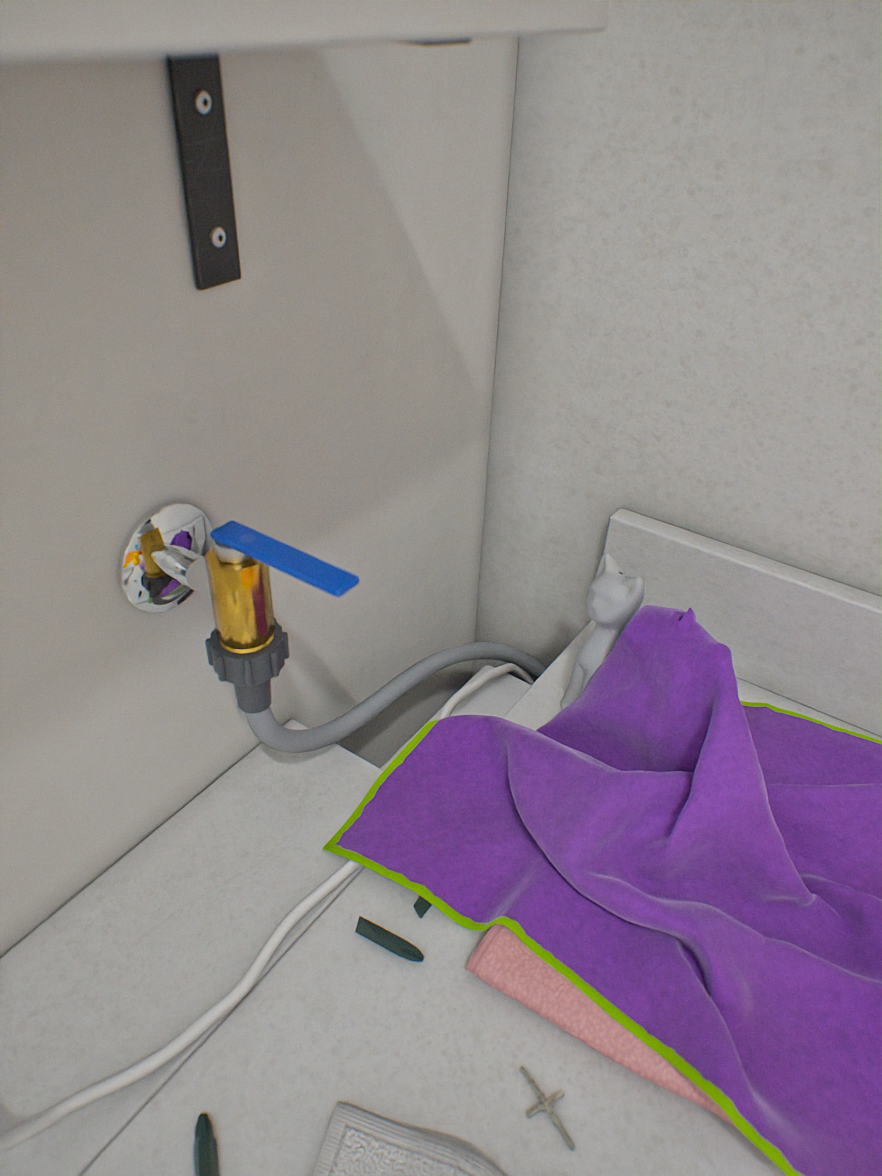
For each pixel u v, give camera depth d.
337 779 0.511
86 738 0.411
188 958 0.416
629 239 0.515
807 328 0.481
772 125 0.445
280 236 0.398
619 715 0.485
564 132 0.507
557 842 0.438
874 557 0.521
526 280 0.567
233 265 0.375
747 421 0.526
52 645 0.374
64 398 0.335
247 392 0.417
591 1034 0.382
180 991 0.402
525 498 0.653
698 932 0.392
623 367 0.556
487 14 0.230
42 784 0.398
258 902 0.442
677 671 0.453
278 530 0.475
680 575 0.585
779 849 0.424
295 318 0.426
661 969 0.393
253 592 0.377
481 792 0.503
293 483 0.471
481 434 0.631
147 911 0.436
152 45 0.156
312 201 0.407
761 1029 0.383
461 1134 0.357
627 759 0.499
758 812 0.423
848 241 0.450
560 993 0.394
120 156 0.319
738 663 0.591
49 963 0.411
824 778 0.509
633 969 0.402
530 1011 0.401
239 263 0.377
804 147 0.441
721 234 0.484
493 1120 0.362
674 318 0.522
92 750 0.417
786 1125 0.342
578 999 0.392
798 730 0.535
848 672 0.547
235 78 0.348
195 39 0.162
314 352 0.447
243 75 0.350
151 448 0.380
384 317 0.485
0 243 0.294
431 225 0.491
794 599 0.544
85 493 0.360
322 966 0.415
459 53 0.457
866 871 0.457
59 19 0.141
